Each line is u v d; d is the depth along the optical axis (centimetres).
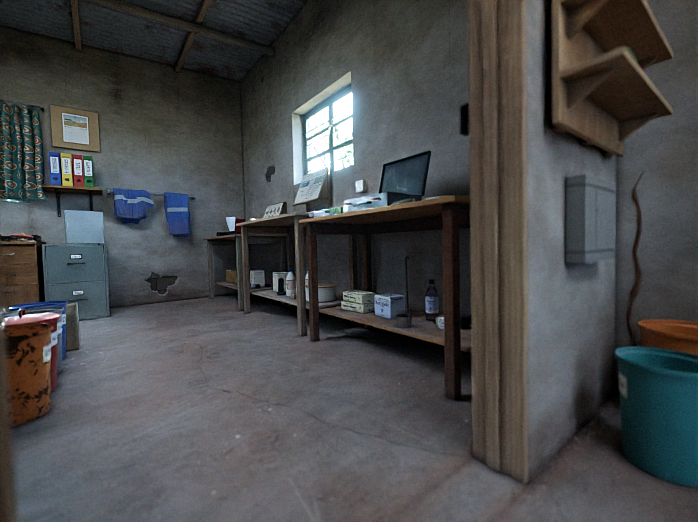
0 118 310.2
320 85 297.3
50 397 133.4
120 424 120.5
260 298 411.0
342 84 284.6
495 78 85.9
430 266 208.0
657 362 98.9
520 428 85.6
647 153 124.3
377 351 195.2
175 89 404.5
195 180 420.0
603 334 125.1
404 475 89.9
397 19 220.9
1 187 307.4
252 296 429.5
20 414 121.1
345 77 272.8
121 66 370.7
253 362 181.9
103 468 96.2
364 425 115.4
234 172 450.5
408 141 217.9
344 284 281.6
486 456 93.6
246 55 391.2
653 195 123.6
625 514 75.4
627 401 92.1
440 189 199.3
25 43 322.8
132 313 333.6
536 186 87.1
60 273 295.7
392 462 95.4
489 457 91.8
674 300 120.4
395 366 170.4
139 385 154.7
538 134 87.5
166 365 180.7
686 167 116.4
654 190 123.3
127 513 79.4
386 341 214.8
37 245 291.8
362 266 261.2
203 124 425.1
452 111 190.4
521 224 83.1
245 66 414.7
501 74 85.5
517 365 85.5
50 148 335.2
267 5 310.5
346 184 273.3
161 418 124.0
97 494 85.9
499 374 89.5
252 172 433.0
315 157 335.0
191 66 408.8
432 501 80.7
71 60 344.2
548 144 91.5
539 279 89.0
